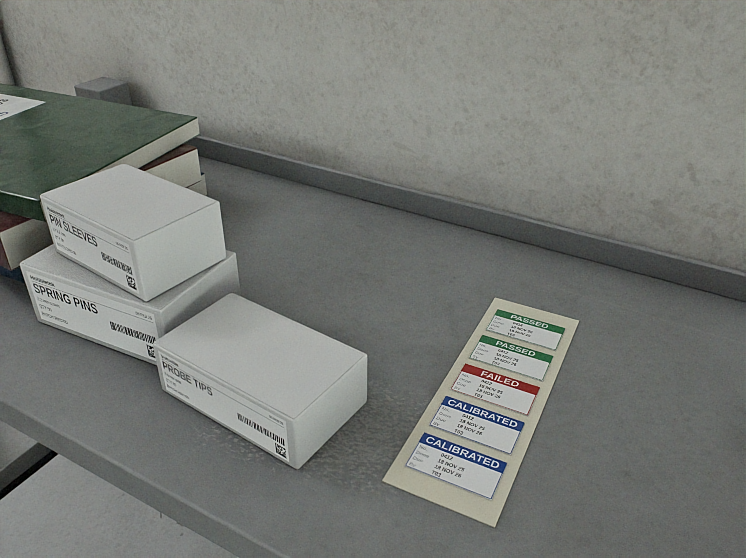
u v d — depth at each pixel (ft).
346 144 2.091
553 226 1.644
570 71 1.645
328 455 1.107
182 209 1.244
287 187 1.965
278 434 1.060
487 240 1.714
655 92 1.571
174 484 1.054
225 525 0.996
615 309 1.464
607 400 1.224
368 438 1.140
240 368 1.117
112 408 1.194
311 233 1.735
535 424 1.168
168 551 2.493
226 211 1.834
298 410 1.036
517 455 1.108
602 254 1.610
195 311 1.294
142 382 1.252
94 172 1.515
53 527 2.575
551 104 1.708
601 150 1.699
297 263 1.611
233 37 2.116
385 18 1.825
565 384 1.259
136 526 2.583
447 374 1.279
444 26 1.752
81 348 1.334
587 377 1.276
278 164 1.998
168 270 1.230
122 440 1.130
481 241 1.709
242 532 0.984
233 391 1.084
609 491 1.051
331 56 1.968
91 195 1.289
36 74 2.703
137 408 1.194
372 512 1.014
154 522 2.599
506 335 1.376
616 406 1.211
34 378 1.258
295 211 1.838
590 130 1.689
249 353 1.150
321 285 1.532
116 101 2.359
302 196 1.916
